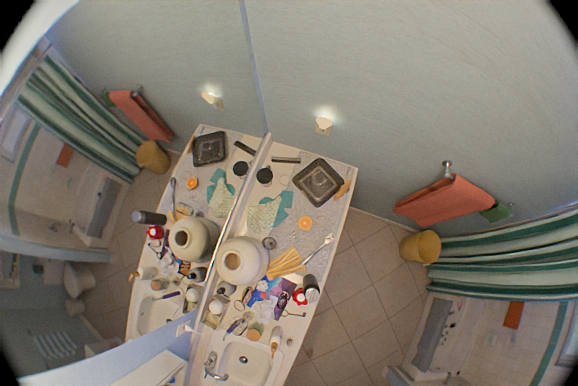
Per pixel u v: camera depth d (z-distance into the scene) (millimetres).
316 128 889
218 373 844
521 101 246
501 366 608
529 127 284
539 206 496
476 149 544
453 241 1419
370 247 1836
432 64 364
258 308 911
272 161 1123
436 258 1440
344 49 451
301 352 1580
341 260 1810
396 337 1584
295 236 1018
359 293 1726
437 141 635
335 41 434
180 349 677
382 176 1092
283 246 1005
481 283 928
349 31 385
